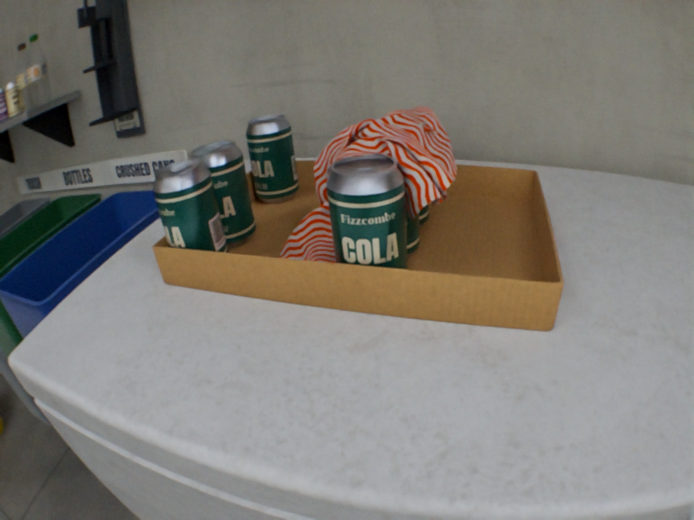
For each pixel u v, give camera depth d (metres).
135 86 0.898
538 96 0.705
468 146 0.800
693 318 0.310
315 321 0.377
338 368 0.324
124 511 0.943
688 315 0.315
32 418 1.225
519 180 0.542
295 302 0.398
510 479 0.221
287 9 0.734
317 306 0.392
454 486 0.224
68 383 0.311
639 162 0.699
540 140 0.750
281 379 0.317
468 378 0.301
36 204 1.229
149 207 1.064
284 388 0.309
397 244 0.360
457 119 0.778
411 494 0.223
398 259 0.368
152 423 0.277
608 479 0.201
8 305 0.669
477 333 0.343
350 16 0.717
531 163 0.780
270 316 0.388
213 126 0.920
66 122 1.011
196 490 0.300
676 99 0.598
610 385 0.269
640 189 0.587
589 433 0.237
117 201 1.080
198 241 0.418
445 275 0.335
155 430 0.272
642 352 0.290
